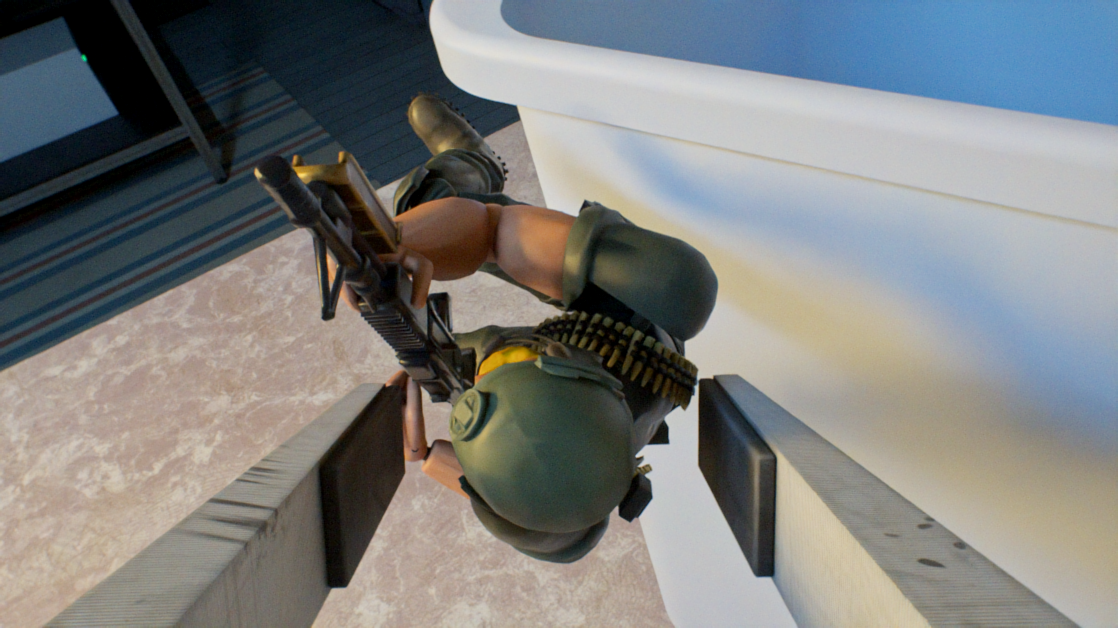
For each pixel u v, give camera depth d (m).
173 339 0.664
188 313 0.685
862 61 0.391
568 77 0.181
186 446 0.580
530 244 0.111
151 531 0.533
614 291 0.103
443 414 0.560
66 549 0.534
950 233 0.160
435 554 0.485
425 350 0.109
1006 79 0.360
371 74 2.823
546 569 0.466
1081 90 0.346
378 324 0.096
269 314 0.666
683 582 0.371
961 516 0.222
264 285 0.694
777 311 0.204
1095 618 0.221
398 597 0.470
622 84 0.174
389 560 0.488
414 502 0.514
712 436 0.100
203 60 3.136
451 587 0.468
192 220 2.358
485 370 0.094
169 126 2.299
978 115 0.140
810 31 0.383
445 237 0.110
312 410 0.583
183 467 0.566
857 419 0.217
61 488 0.572
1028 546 0.215
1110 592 0.210
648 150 0.189
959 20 0.356
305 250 0.719
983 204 0.151
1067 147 0.132
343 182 0.075
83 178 2.255
